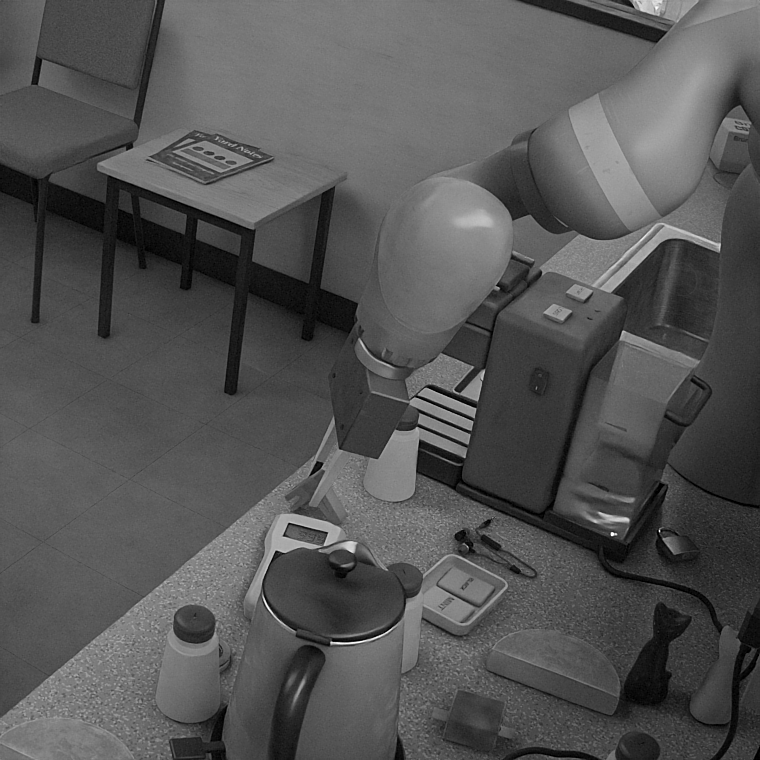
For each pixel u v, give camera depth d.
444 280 1.304
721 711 1.324
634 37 3.072
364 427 1.404
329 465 1.485
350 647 1.056
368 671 1.074
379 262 1.343
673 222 2.475
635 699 1.345
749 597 1.531
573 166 1.244
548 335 1.478
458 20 3.268
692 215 2.522
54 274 3.824
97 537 2.856
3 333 3.504
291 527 1.471
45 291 3.732
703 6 1.234
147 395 3.363
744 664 1.426
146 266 3.943
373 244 3.647
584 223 1.275
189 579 1.409
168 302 3.788
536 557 1.538
